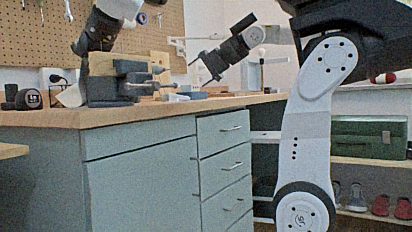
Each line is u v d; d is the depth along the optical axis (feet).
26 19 3.766
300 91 2.087
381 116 5.884
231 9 8.055
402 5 1.900
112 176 2.519
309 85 2.063
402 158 5.149
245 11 7.843
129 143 2.677
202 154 3.669
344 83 2.156
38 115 2.486
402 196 6.321
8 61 3.594
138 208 2.771
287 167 2.290
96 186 2.386
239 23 3.265
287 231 2.170
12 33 3.630
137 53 4.798
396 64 2.015
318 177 2.217
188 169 3.426
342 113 6.803
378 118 5.571
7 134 2.955
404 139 5.127
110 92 2.730
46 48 3.981
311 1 2.125
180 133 3.300
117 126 2.562
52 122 2.382
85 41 2.725
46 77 3.951
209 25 7.548
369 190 6.651
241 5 7.888
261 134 5.689
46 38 3.980
